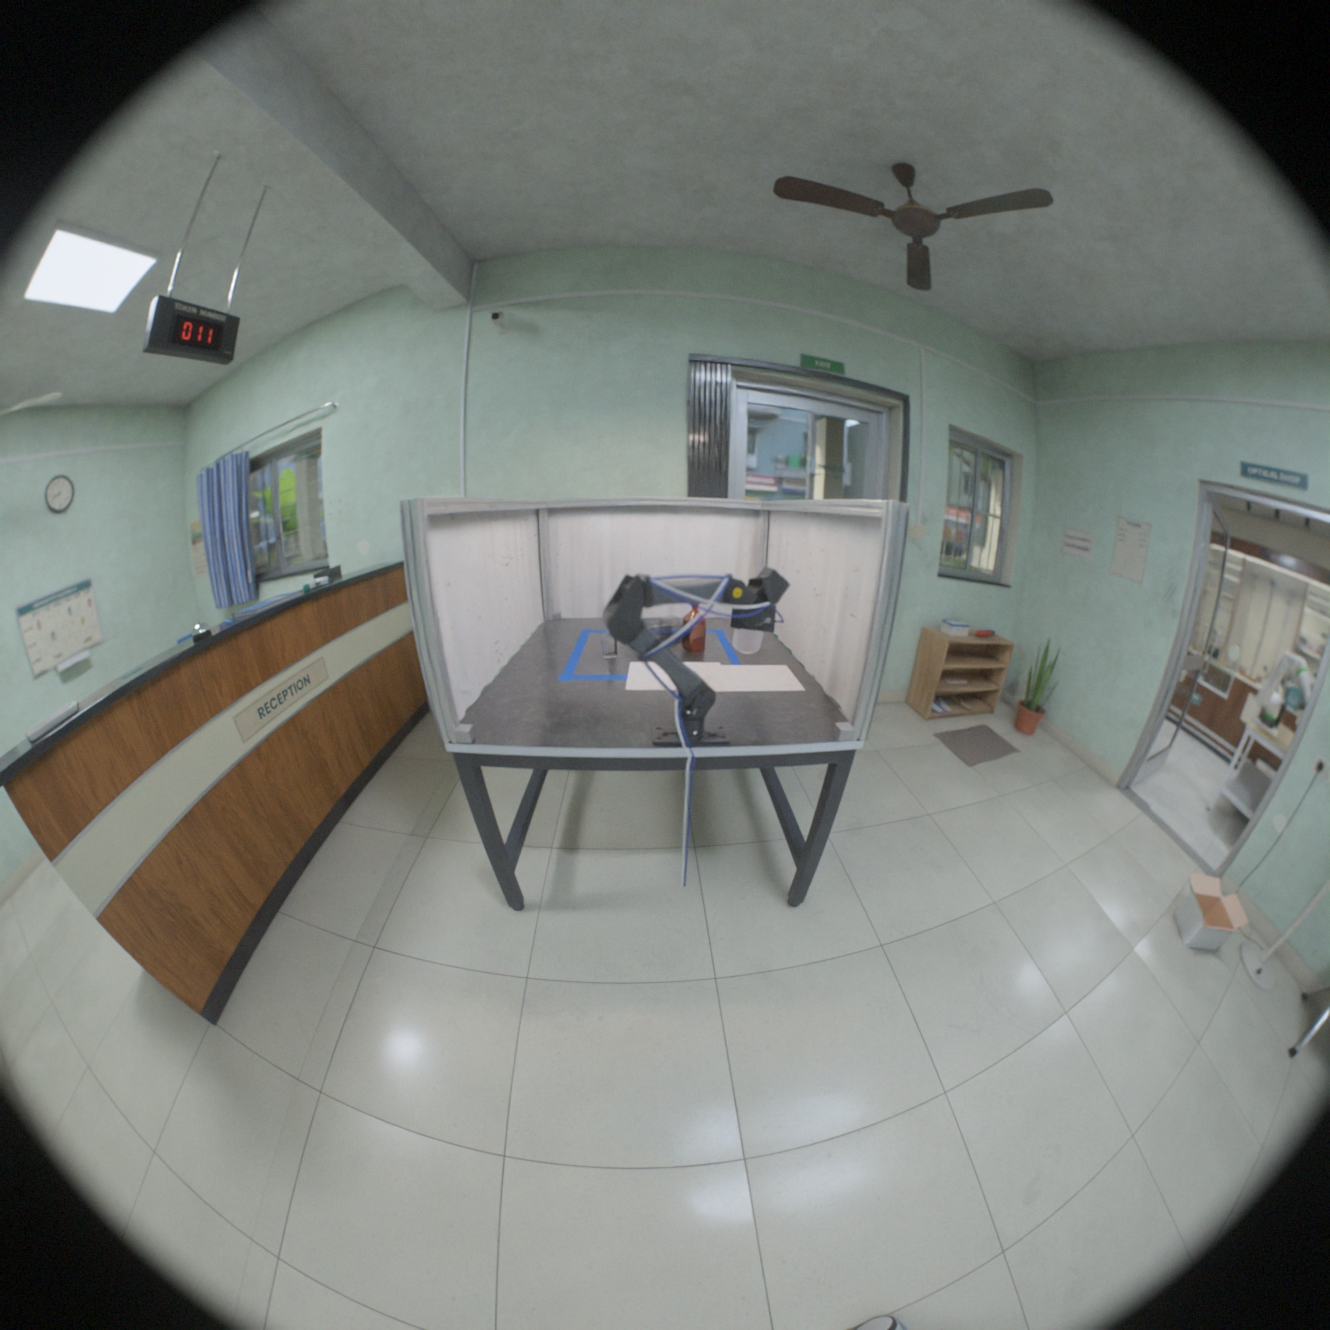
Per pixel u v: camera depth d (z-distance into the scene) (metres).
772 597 0.859
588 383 1.832
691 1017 0.883
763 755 0.964
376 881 1.193
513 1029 0.792
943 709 2.556
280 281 0.722
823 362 1.815
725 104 0.384
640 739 0.963
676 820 1.706
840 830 1.611
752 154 0.660
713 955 1.090
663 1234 0.259
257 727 0.976
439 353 1.629
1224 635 1.696
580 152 0.645
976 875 1.244
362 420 1.715
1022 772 1.843
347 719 1.594
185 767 0.597
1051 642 2.203
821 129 0.435
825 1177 0.369
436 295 1.318
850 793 1.845
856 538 0.986
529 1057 0.718
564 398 1.856
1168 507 0.956
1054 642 2.171
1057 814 1.449
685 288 1.609
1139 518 1.216
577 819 1.687
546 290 1.547
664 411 1.932
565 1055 0.742
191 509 1.586
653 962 1.065
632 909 1.263
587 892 1.322
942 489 2.159
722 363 1.797
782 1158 0.447
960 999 0.774
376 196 0.455
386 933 0.993
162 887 0.380
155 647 1.426
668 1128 0.555
